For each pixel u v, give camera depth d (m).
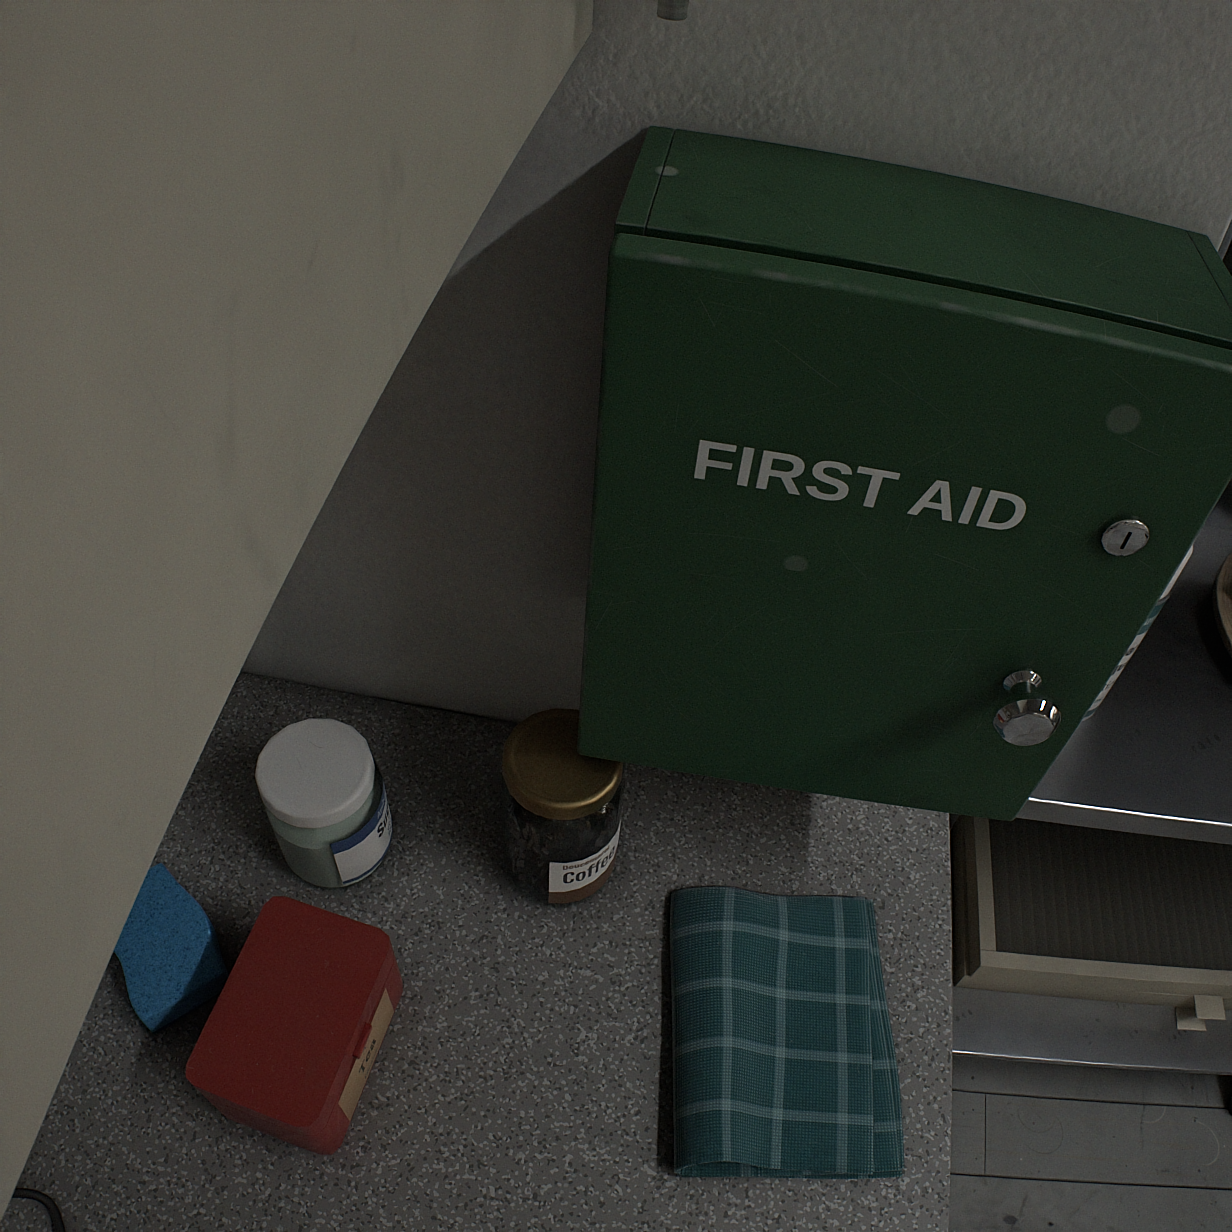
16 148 0.092
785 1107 0.603
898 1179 0.579
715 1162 0.579
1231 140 0.393
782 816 0.758
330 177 0.176
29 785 0.114
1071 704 0.502
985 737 0.533
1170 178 0.413
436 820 0.739
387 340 0.227
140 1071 0.593
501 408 0.582
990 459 0.403
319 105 0.164
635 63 0.425
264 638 0.783
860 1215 0.564
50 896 0.121
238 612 0.171
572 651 0.730
